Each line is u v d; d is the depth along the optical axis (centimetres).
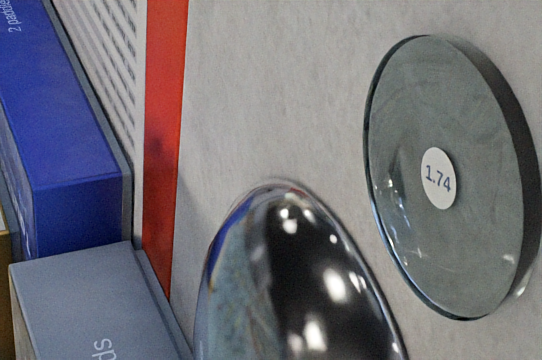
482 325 20.0
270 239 26.4
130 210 46.9
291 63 26.7
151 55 39.4
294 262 25.3
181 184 38.6
